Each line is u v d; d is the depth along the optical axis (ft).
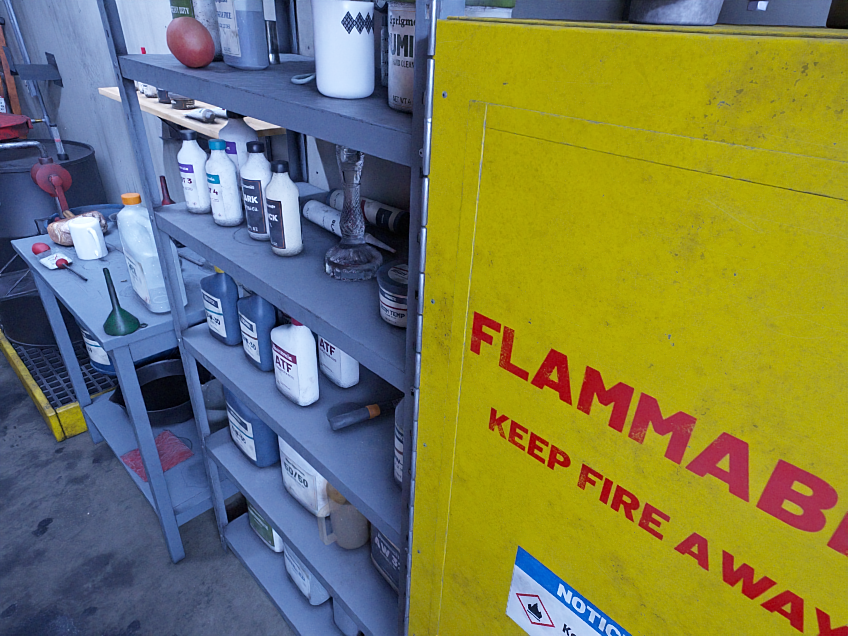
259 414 3.933
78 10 7.516
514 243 1.570
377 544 3.990
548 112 1.358
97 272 5.475
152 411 6.644
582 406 1.589
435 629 2.729
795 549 1.287
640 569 1.644
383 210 3.880
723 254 1.177
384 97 2.594
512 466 1.906
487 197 1.585
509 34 1.365
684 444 1.394
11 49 10.625
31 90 10.173
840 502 1.183
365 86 2.490
